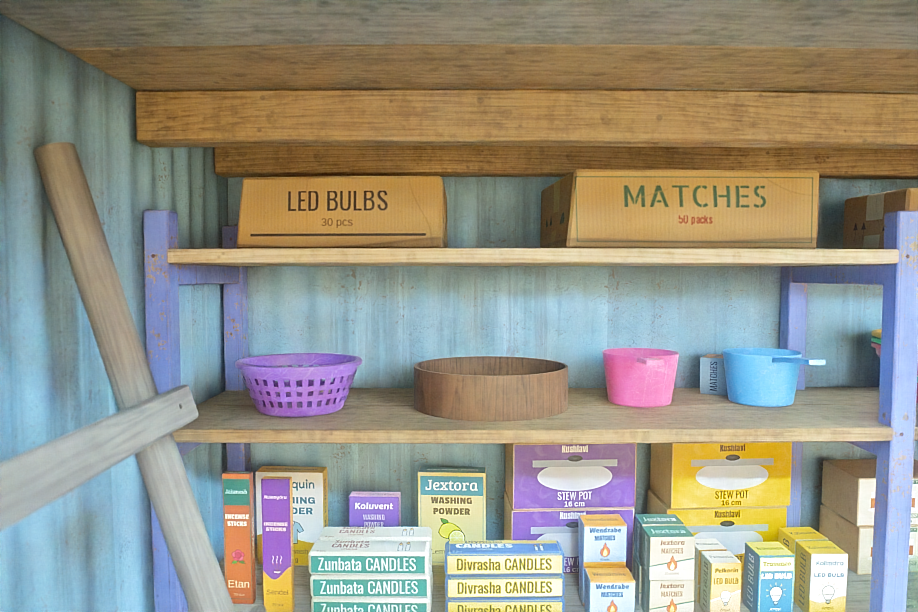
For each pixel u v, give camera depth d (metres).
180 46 0.842
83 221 0.787
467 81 0.999
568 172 1.378
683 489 1.325
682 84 1.009
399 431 1.076
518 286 1.478
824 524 1.432
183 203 1.237
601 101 1.034
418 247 1.125
